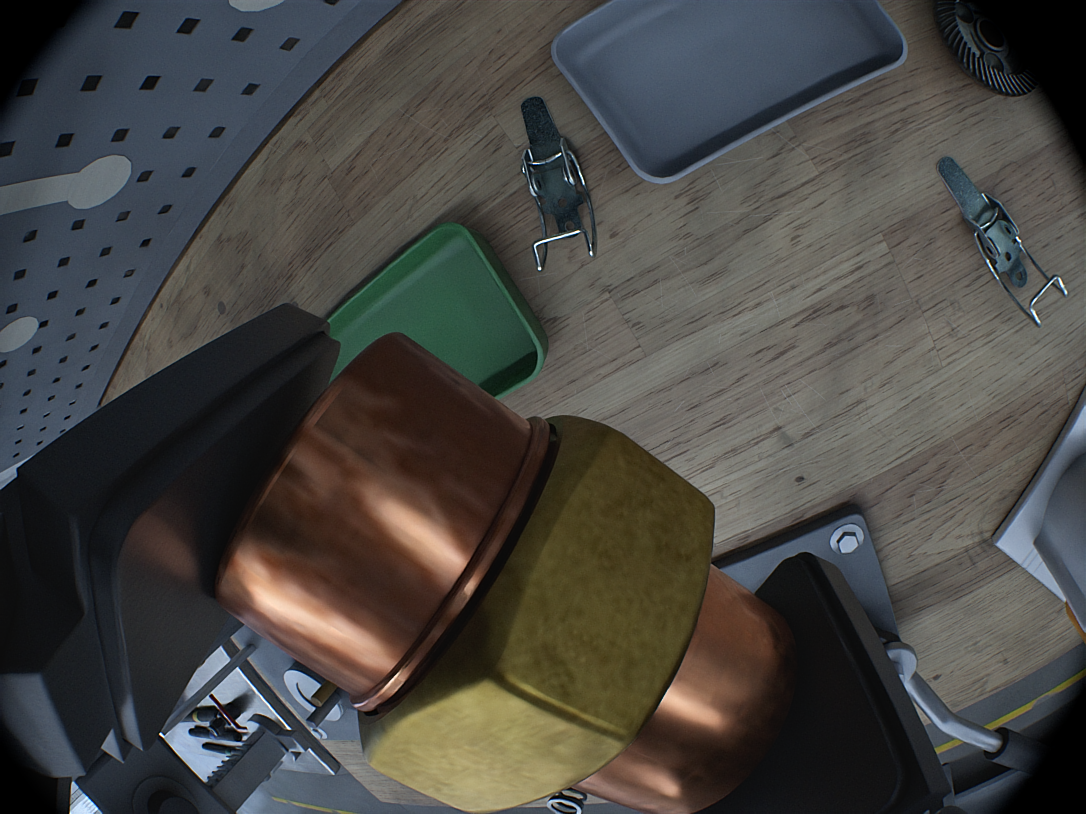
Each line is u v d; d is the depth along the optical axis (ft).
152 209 0.961
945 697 1.003
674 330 0.972
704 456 1.035
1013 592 0.858
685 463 1.053
